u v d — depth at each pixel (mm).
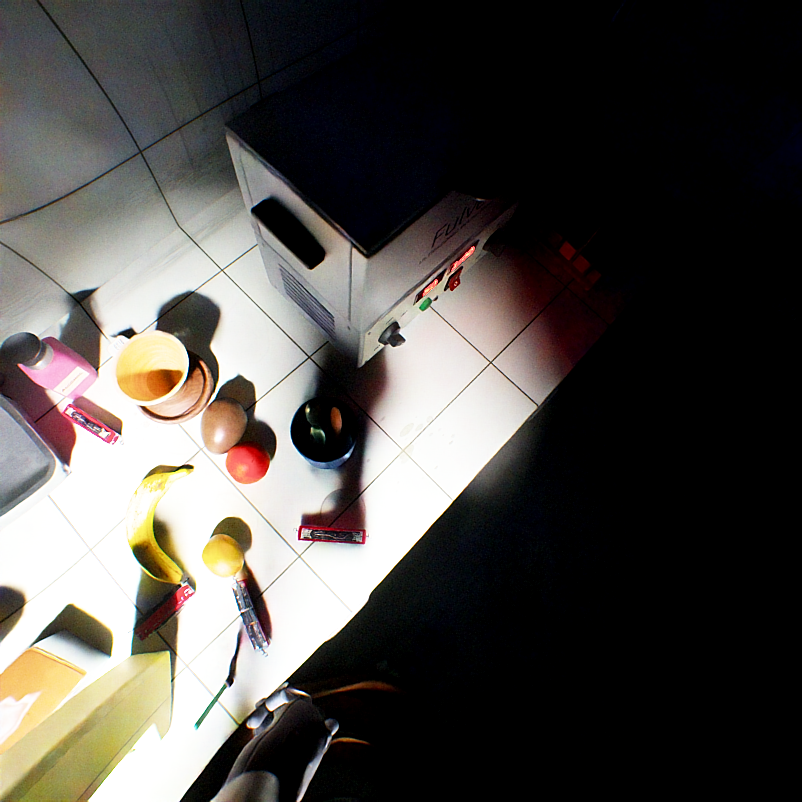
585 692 1301
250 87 576
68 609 511
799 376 1723
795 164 1636
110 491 557
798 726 1358
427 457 615
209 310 643
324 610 546
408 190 376
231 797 239
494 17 874
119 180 532
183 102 519
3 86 422
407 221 371
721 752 1309
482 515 1431
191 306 642
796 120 1586
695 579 1439
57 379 522
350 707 943
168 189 607
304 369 633
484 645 1318
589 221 717
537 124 428
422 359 657
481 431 634
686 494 1525
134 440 579
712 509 1519
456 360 662
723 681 1359
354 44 652
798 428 1653
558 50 1264
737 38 1561
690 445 1582
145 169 550
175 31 467
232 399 566
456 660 1297
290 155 375
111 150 497
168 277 651
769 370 1719
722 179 1757
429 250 469
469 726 1243
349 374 638
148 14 448
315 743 304
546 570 1402
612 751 1267
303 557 561
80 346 607
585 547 1435
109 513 549
